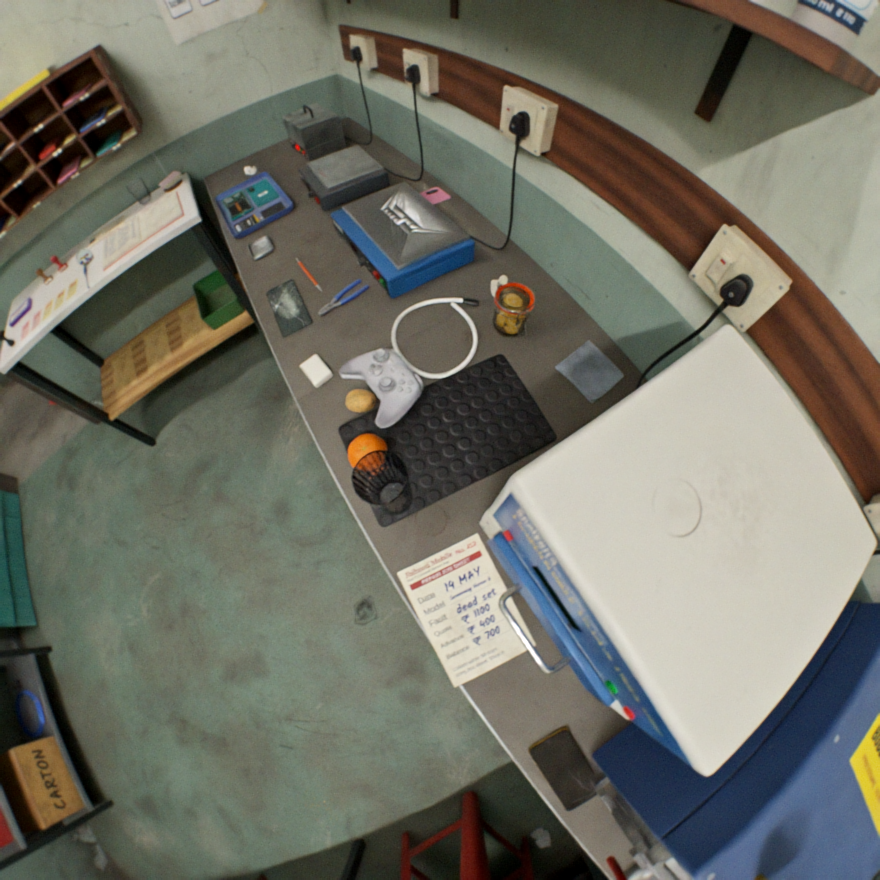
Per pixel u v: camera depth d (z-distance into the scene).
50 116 0.420
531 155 0.554
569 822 0.395
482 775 1.019
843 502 0.264
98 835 0.779
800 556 0.250
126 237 0.783
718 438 0.289
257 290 0.735
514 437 0.606
